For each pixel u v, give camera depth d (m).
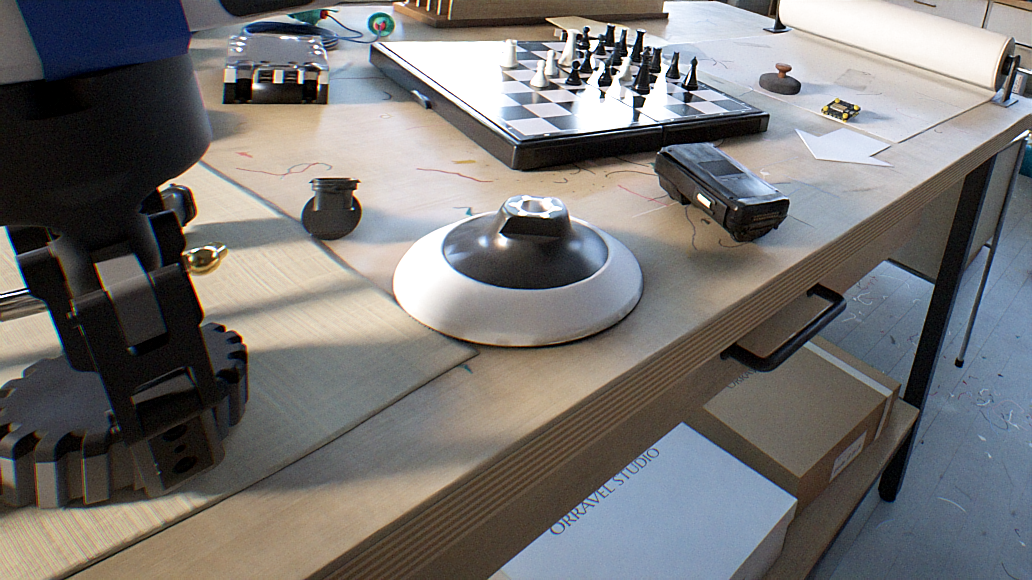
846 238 0.639
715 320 0.470
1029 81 4.302
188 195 0.433
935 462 1.667
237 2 0.252
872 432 1.324
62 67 0.220
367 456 0.310
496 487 0.329
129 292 0.227
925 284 2.509
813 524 1.132
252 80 0.629
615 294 0.446
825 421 1.221
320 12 0.877
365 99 0.692
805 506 1.153
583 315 0.421
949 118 1.115
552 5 1.152
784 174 0.740
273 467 0.296
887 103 1.123
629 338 0.428
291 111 0.630
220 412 0.293
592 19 1.237
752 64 1.183
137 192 0.245
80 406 0.272
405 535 0.290
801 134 0.876
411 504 0.293
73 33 0.216
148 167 0.247
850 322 2.172
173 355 0.240
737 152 0.773
